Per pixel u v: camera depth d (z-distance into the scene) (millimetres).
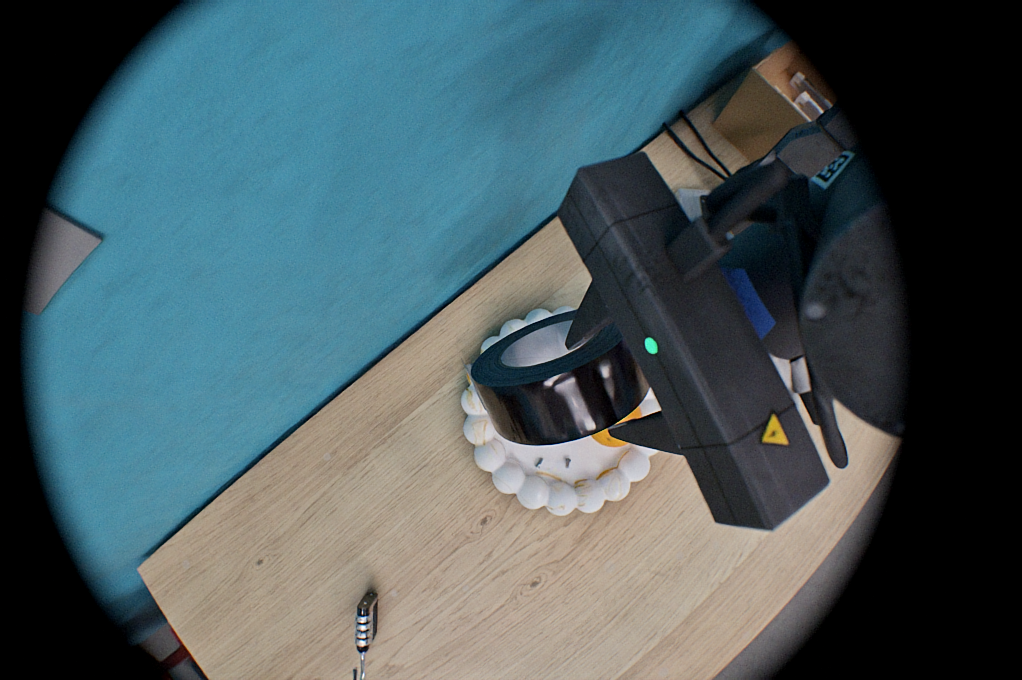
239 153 168
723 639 430
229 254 213
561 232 540
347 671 449
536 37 236
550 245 537
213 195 176
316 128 187
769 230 118
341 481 494
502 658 444
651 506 467
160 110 128
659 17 304
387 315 444
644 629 440
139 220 157
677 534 459
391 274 371
